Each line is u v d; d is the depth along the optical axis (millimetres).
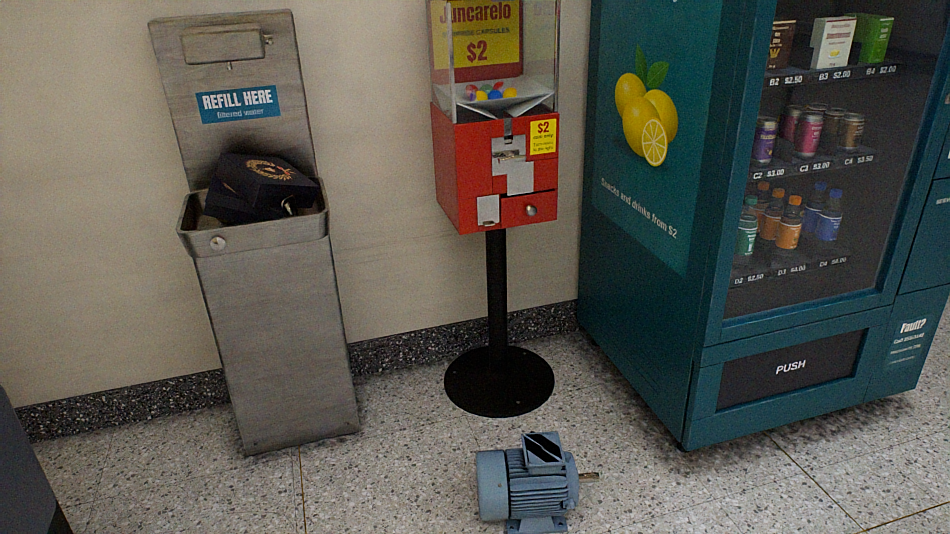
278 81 1837
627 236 2090
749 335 1804
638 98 1881
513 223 1961
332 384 2075
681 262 1806
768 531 1782
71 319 2067
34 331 2049
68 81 1773
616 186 2105
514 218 1954
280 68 1824
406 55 2012
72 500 1967
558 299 2617
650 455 2054
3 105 1752
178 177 1972
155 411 2282
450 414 2261
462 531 1820
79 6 1704
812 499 1874
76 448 2170
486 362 2457
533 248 2472
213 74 1779
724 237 1615
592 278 2411
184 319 2181
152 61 1812
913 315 1987
